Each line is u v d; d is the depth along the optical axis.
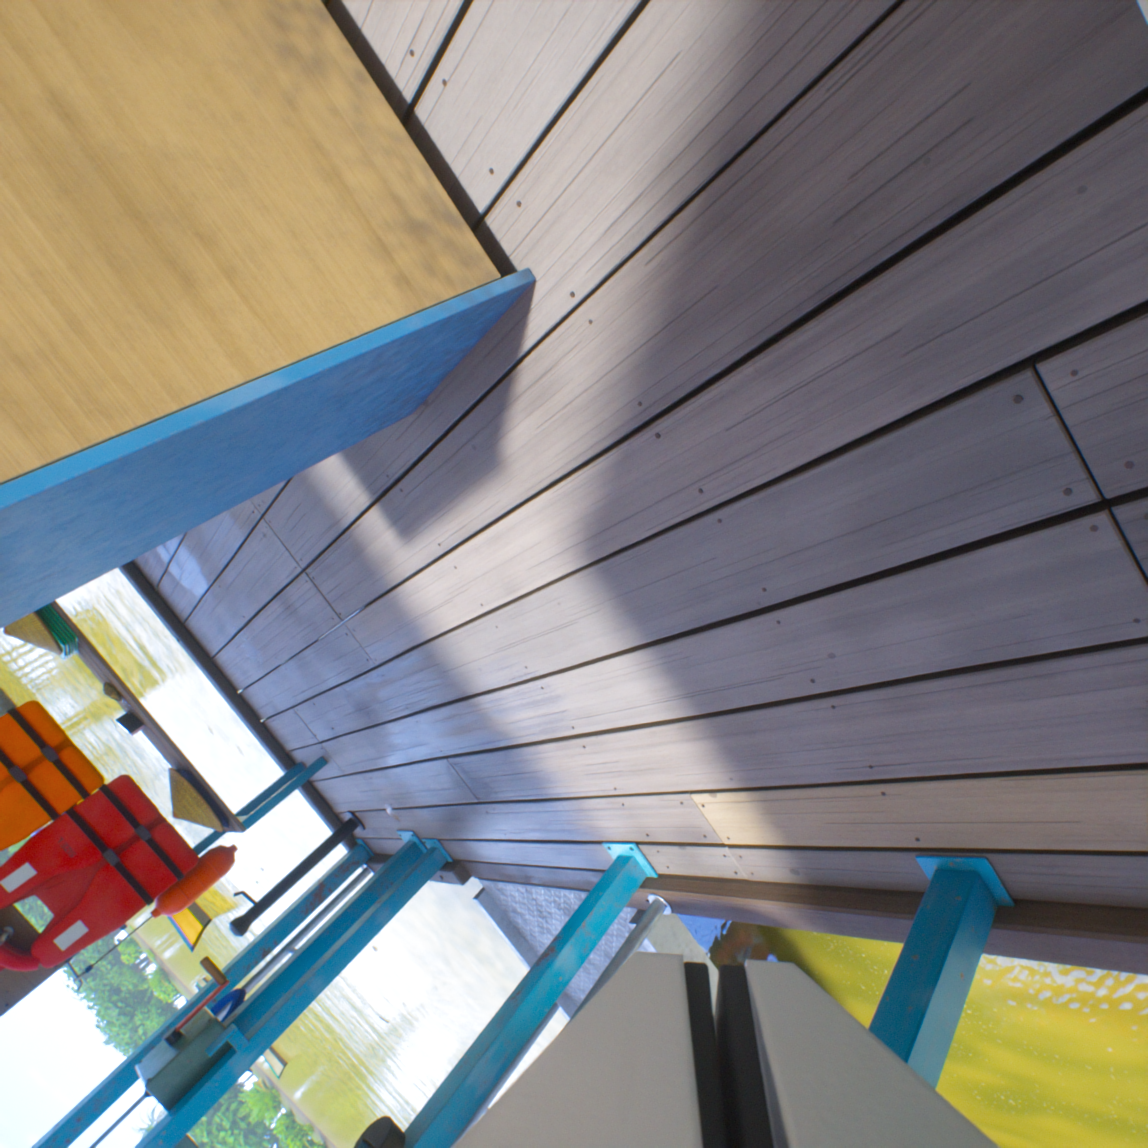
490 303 1.123
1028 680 1.031
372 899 2.945
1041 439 0.858
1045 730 1.057
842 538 1.088
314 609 2.424
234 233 0.893
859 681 1.213
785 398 1.023
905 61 0.746
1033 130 0.716
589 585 1.500
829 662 1.230
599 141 0.984
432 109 1.114
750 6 0.800
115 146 0.836
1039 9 0.669
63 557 0.945
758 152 0.874
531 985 1.757
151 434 0.786
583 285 1.121
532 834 2.349
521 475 1.443
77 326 0.770
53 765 2.856
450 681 2.113
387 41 1.095
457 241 1.090
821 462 1.049
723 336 1.028
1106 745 1.013
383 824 3.269
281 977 2.700
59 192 0.790
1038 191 0.739
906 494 0.993
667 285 1.037
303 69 1.005
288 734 3.404
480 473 1.516
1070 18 0.661
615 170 0.992
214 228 0.880
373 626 2.224
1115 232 0.721
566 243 1.099
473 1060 1.642
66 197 0.793
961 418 0.898
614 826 1.993
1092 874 1.143
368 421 1.341
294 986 2.600
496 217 1.150
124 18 0.877
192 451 0.884
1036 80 0.696
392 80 1.127
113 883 2.877
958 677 1.097
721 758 1.549
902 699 1.181
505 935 2.914
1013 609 0.988
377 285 0.992
